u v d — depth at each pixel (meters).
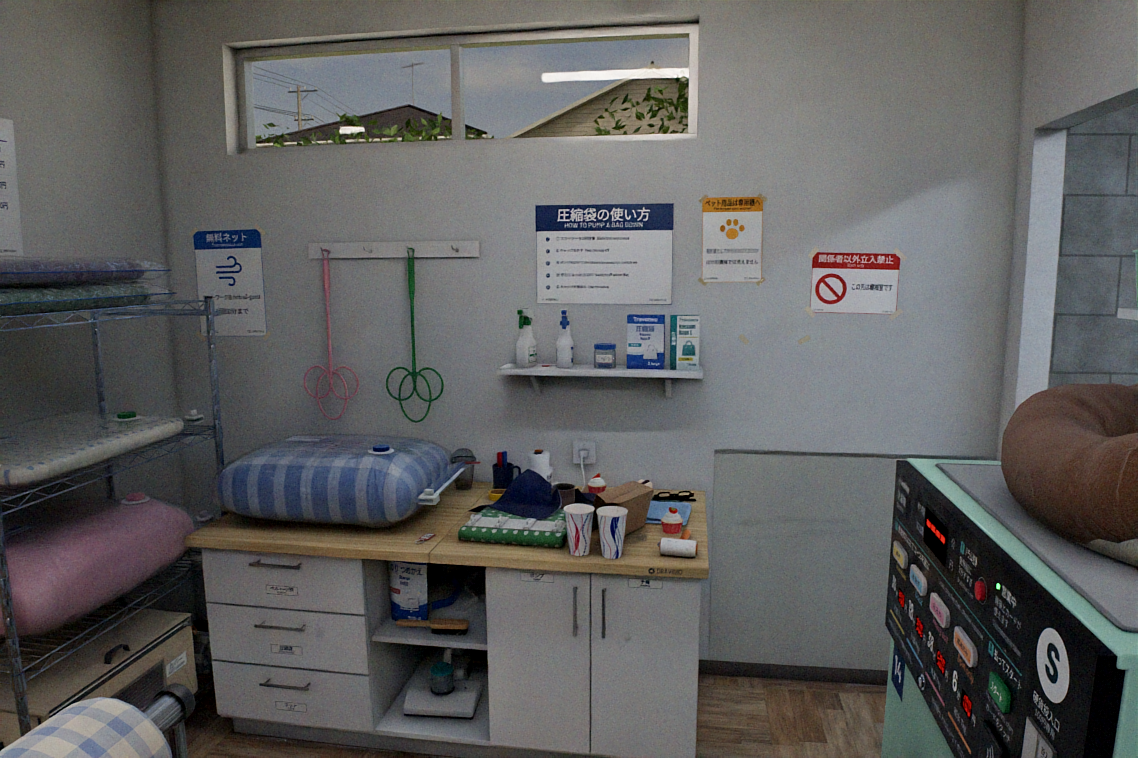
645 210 2.728
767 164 2.646
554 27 2.755
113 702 0.607
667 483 2.865
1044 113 2.317
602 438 2.878
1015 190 2.534
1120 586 0.725
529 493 2.686
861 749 2.462
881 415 2.710
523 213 2.801
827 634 2.853
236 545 2.318
